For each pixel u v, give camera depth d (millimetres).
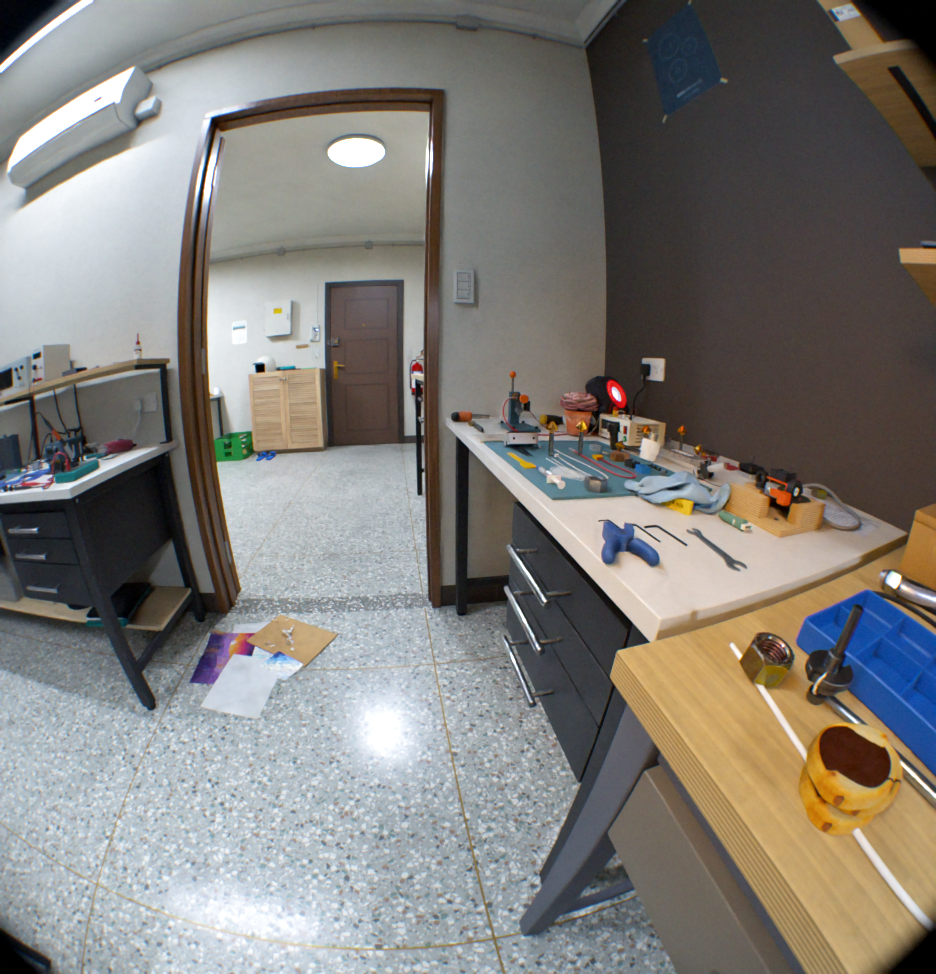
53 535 662
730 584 294
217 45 637
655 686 194
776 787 110
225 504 2748
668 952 110
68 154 597
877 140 187
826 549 341
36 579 676
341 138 1910
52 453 876
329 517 2543
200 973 196
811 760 102
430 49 877
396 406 4924
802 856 69
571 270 1281
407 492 3080
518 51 919
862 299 396
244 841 567
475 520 1510
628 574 323
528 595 628
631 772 214
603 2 615
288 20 670
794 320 576
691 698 180
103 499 832
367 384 4772
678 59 542
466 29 841
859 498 475
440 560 1535
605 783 246
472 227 1180
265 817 647
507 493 1500
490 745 934
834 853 61
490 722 1015
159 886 362
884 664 151
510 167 1121
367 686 1141
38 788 400
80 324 968
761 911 75
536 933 411
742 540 380
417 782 812
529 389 1394
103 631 1156
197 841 523
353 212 3392
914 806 50
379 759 875
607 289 1313
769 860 77
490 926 446
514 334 1324
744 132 499
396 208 3389
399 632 1424
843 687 130
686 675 199
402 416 4960
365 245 4191
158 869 404
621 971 297
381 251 4284
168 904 329
